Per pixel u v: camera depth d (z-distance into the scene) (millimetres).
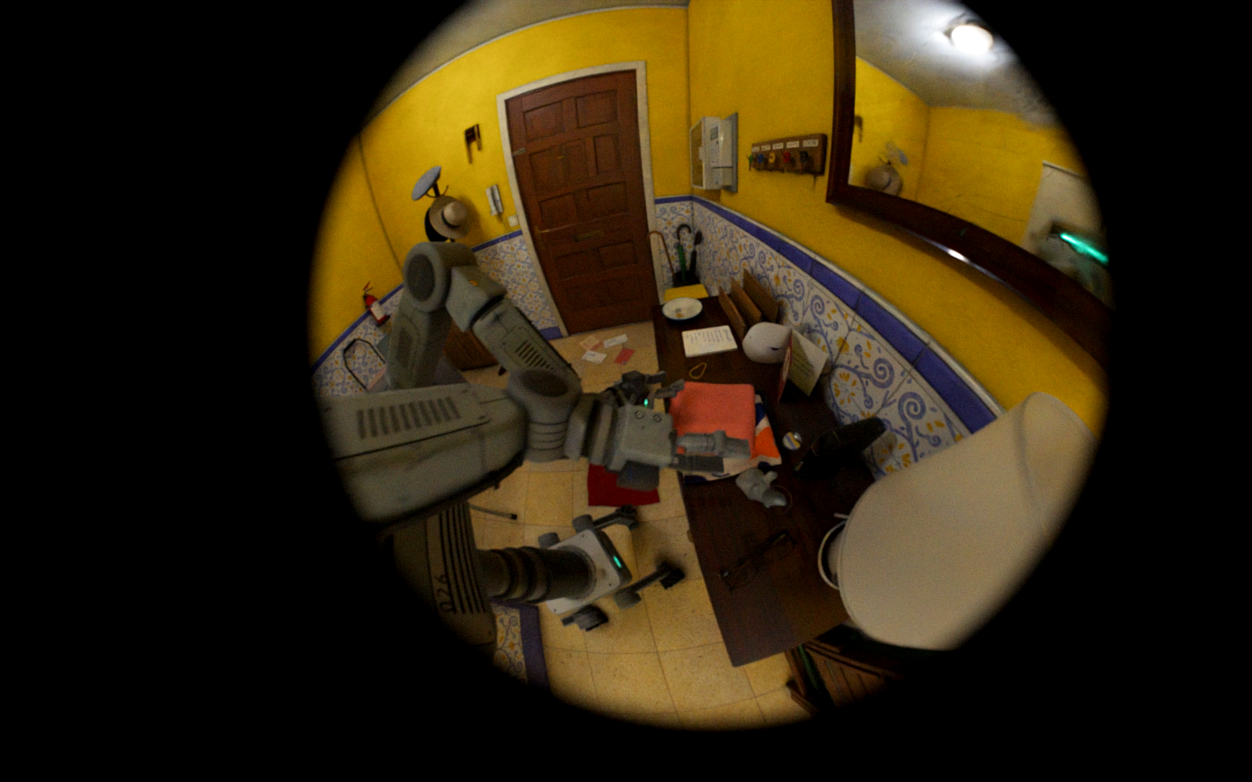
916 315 256
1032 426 65
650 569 640
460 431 75
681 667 255
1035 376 85
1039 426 58
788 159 416
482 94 564
